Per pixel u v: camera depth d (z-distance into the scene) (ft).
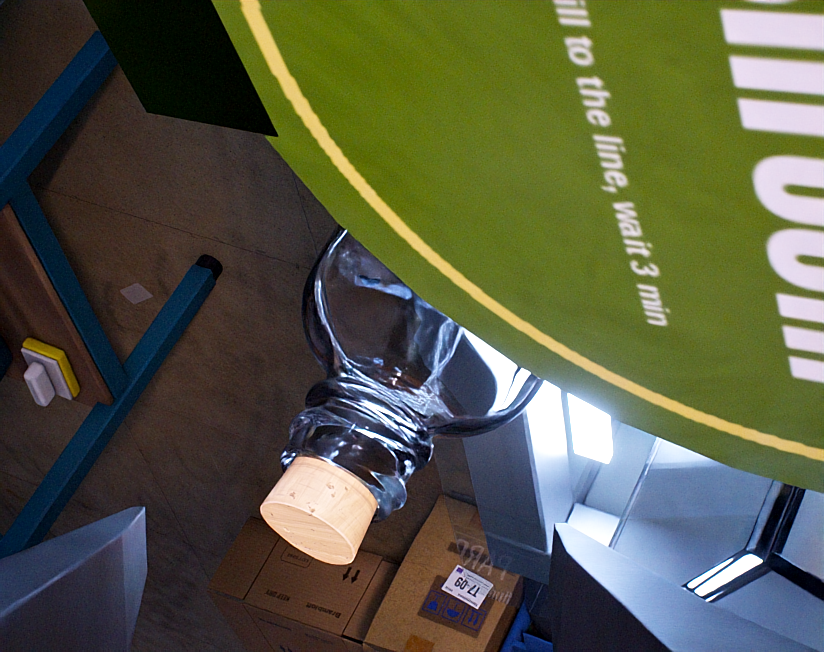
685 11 0.336
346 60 0.402
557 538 0.635
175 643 13.192
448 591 8.019
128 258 7.974
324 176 0.449
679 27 0.340
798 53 0.331
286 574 9.683
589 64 0.362
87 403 7.194
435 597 8.031
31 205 6.132
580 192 0.401
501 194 0.417
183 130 6.778
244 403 8.731
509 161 0.404
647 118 0.368
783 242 0.381
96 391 7.030
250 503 9.890
